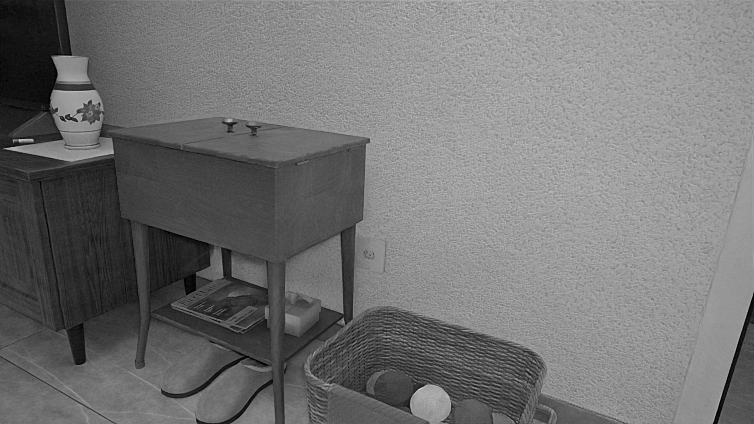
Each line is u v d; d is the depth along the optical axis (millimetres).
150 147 1056
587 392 1108
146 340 1276
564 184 1020
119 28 1537
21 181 1091
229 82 1380
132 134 1070
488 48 1025
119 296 1314
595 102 955
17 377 1234
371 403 866
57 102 1214
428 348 1179
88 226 1203
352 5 1146
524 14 976
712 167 891
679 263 955
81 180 1166
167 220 1090
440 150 1131
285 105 1308
